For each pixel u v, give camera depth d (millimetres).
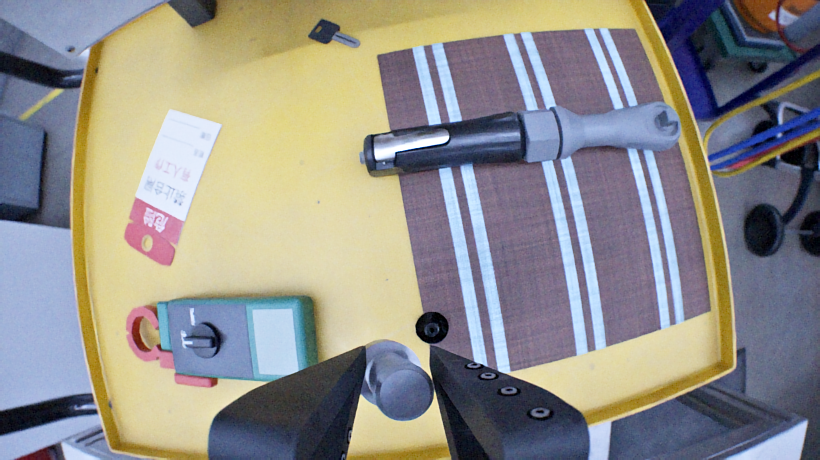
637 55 274
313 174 285
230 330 248
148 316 264
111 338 288
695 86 810
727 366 233
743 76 994
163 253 289
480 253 269
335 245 279
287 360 243
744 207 956
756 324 914
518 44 282
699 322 251
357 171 283
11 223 561
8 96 1296
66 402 251
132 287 290
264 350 245
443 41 289
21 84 1286
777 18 468
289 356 243
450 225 273
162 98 306
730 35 814
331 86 292
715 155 466
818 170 788
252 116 295
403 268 274
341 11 299
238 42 305
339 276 277
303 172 286
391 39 292
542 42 281
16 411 193
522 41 282
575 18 283
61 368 669
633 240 261
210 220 289
